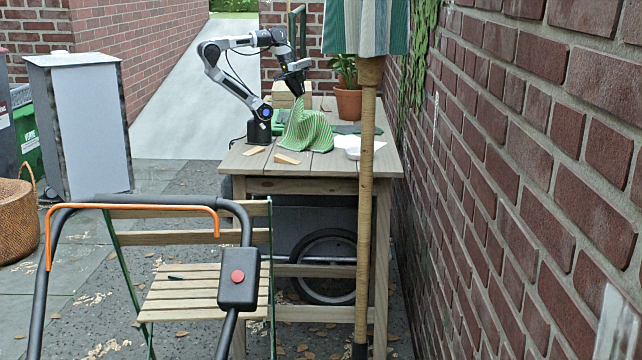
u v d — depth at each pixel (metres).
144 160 4.289
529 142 0.865
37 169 3.866
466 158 1.290
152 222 3.218
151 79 5.318
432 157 1.763
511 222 0.940
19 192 2.747
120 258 1.406
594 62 0.645
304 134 2.003
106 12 4.289
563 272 0.731
